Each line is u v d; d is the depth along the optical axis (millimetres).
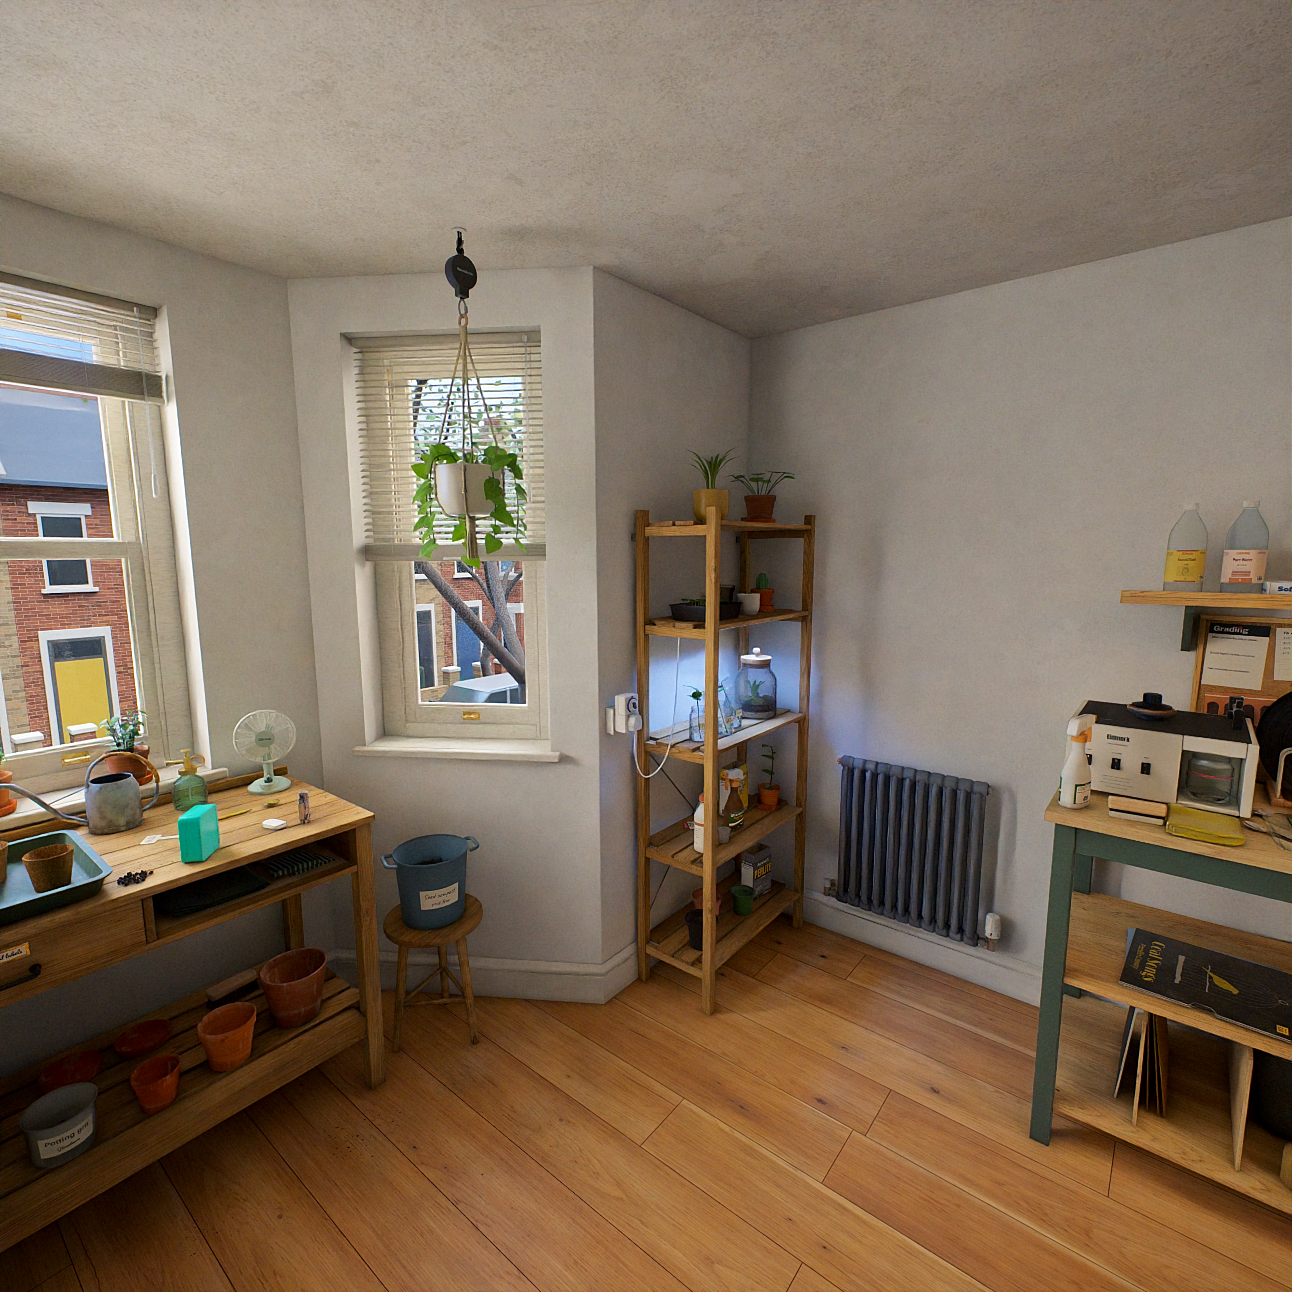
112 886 1450
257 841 1670
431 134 1364
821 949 2610
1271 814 1603
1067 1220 1561
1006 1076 1983
